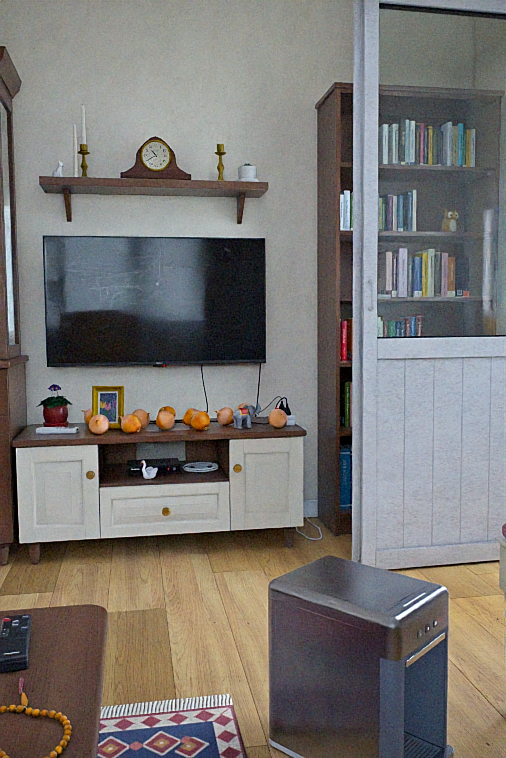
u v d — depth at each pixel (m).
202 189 2.935
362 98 2.437
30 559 2.755
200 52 3.060
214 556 2.772
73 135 2.948
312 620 1.431
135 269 2.996
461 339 2.570
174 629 2.124
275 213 3.174
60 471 2.643
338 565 1.599
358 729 1.372
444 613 1.451
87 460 2.655
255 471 2.774
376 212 2.461
